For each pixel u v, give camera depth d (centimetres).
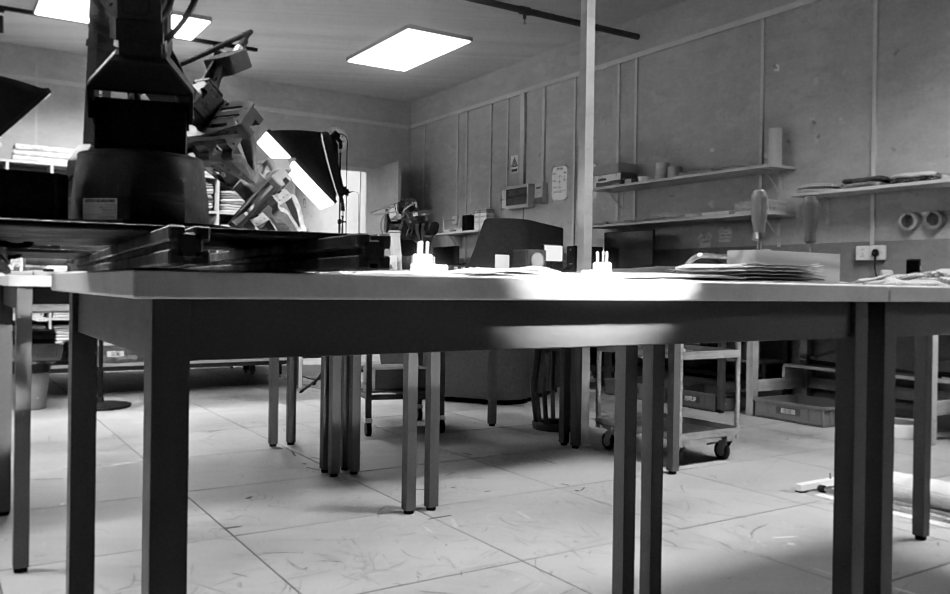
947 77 460.0
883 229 490.2
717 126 595.0
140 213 82.1
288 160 154.3
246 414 475.5
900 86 482.4
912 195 475.9
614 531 188.9
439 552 234.3
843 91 512.7
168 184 83.7
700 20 609.3
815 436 430.2
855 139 505.7
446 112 911.0
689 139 617.0
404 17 670.3
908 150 478.1
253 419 458.2
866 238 499.1
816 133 528.1
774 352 552.8
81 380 127.1
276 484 310.9
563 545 242.2
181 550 81.8
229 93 866.4
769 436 428.7
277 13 664.9
